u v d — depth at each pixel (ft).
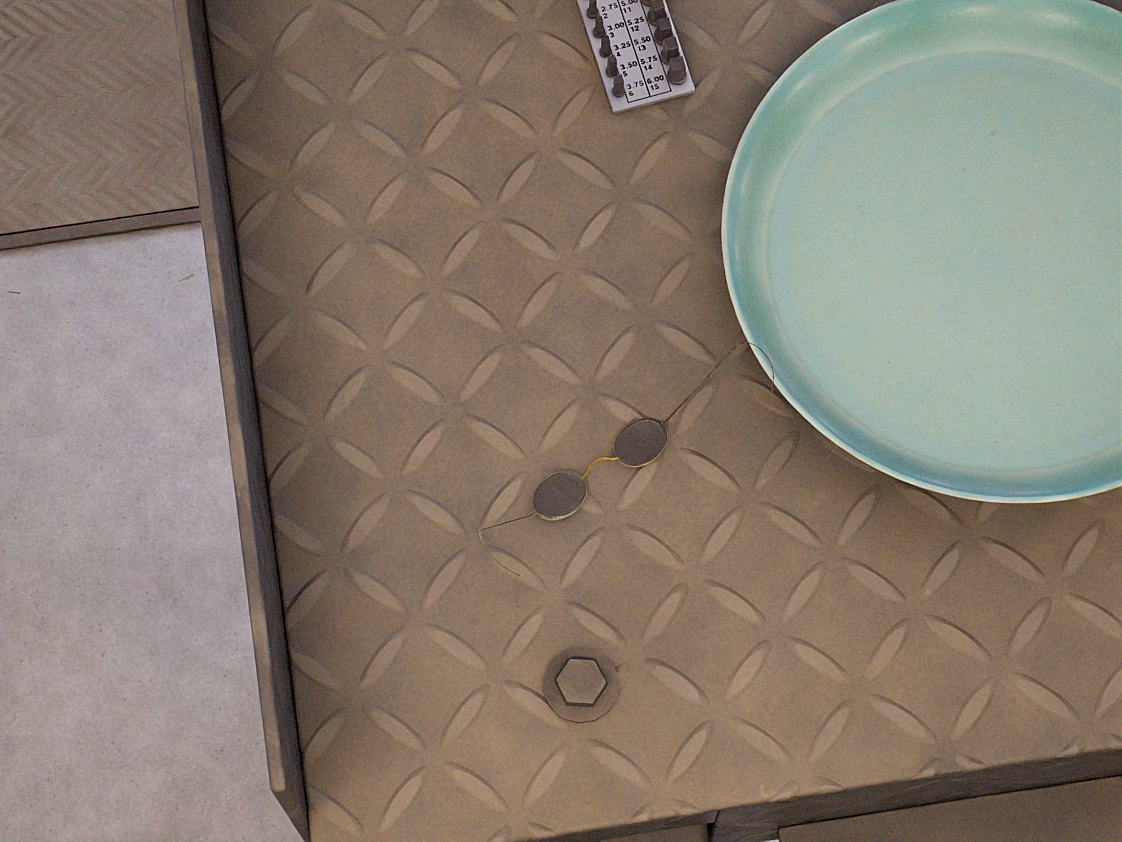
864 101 3.641
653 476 3.478
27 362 9.760
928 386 3.494
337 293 3.573
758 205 3.572
